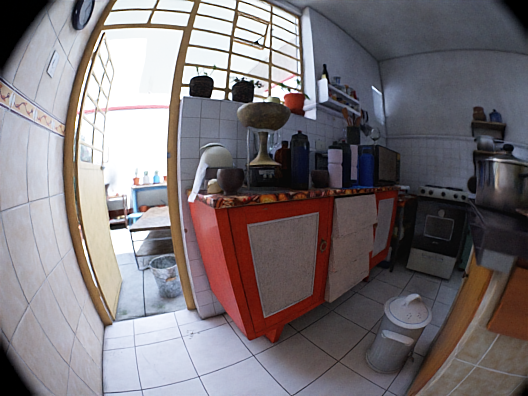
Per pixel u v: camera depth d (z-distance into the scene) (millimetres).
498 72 646
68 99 454
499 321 128
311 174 898
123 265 1573
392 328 595
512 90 577
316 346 866
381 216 1278
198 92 844
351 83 1630
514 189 198
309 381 636
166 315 1025
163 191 3543
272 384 626
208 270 924
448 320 514
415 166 1957
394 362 579
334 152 869
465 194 1067
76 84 471
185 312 1095
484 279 245
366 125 1800
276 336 899
